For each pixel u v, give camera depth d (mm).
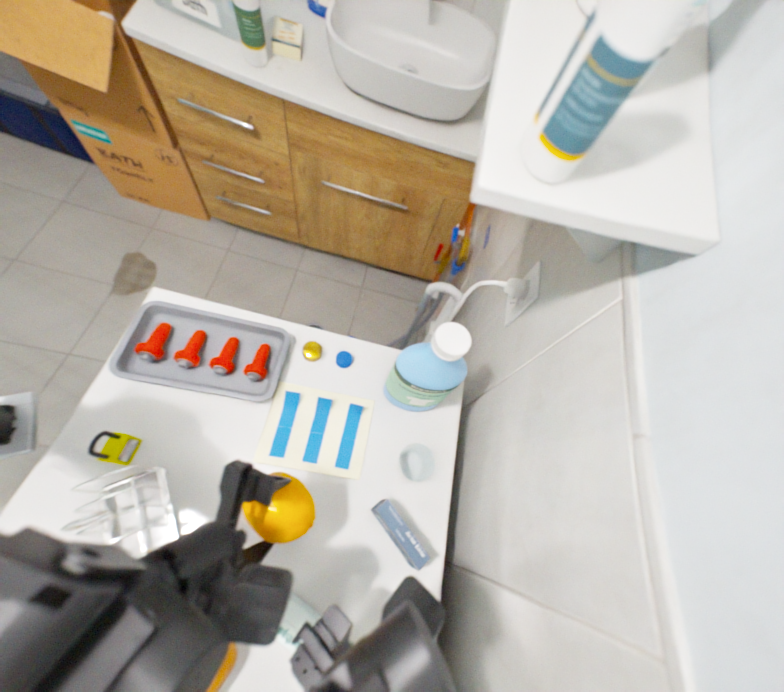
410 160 1222
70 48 1123
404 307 1781
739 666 260
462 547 679
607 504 367
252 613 341
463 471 761
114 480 589
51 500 572
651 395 355
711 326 320
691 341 333
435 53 1239
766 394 272
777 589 248
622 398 380
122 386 640
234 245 1753
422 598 374
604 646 345
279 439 642
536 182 331
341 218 1507
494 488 604
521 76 379
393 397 663
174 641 285
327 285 1756
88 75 1127
